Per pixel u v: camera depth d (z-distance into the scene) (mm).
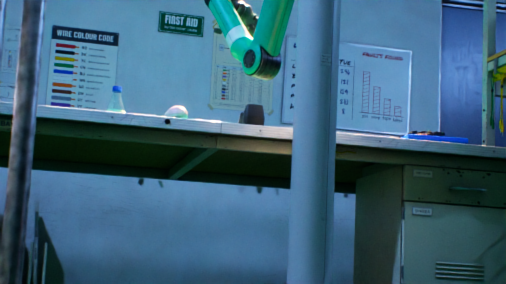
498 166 2932
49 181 5609
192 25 5962
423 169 2864
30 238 5533
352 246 5995
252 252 5835
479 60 6500
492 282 2860
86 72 5756
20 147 1023
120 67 5815
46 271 5526
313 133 2438
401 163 2859
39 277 5512
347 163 3177
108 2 5860
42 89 5682
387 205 2961
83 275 5572
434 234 2840
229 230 5821
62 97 5698
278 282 5845
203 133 2715
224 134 2715
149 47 5878
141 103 5812
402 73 6247
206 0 3074
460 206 2874
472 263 2854
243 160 3230
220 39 5994
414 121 6228
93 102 5738
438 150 2823
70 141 2994
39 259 5527
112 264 5622
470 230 2869
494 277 2864
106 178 5691
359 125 6119
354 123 6113
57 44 5740
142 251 5675
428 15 6370
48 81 5693
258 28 2805
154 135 2690
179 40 5931
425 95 6276
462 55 6475
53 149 3192
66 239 5581
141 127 2666
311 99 2455
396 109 6197
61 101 5693
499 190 2912
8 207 1013
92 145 3056
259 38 2797
